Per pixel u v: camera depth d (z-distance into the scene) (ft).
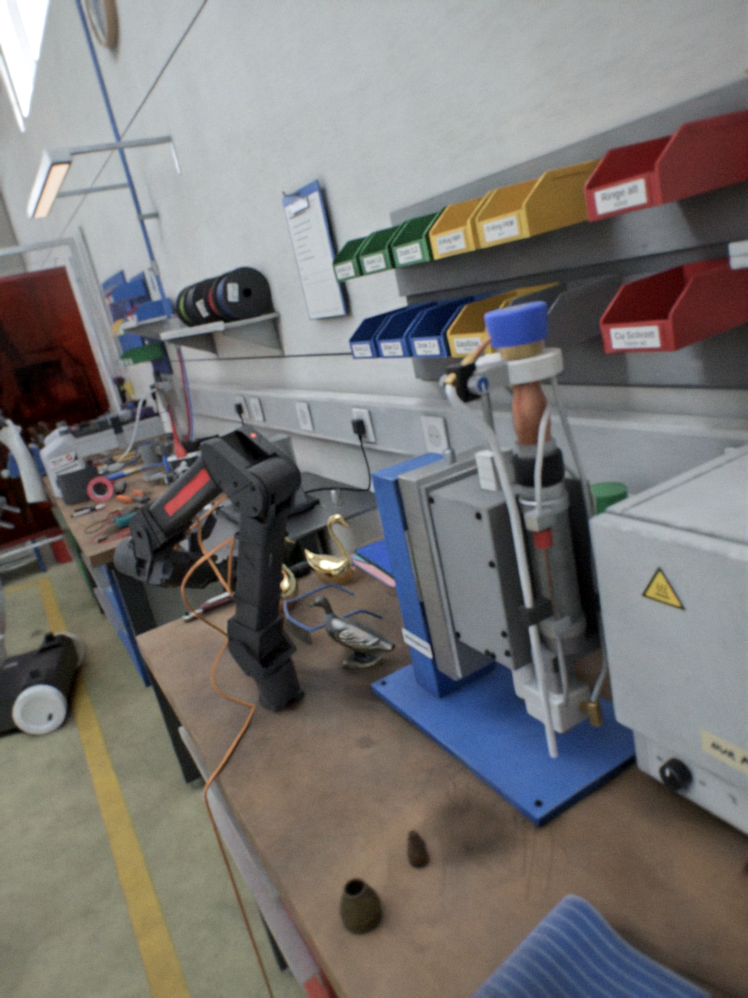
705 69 2.791
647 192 2.518
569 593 2.371
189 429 10.854
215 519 3.909
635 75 3.055
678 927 1.976
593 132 3.330
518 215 3.096
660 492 2.254
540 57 3.453
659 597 2.035
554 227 3.148
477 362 2.301
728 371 3.051
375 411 5.763
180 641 4.457
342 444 6.967
